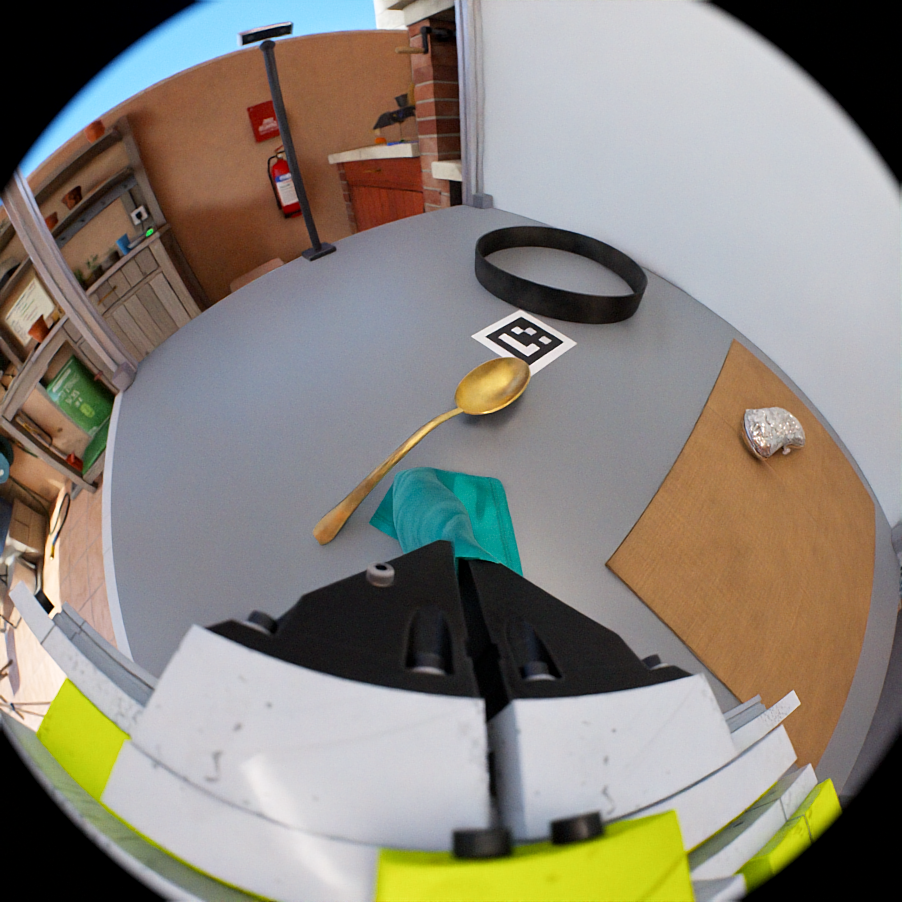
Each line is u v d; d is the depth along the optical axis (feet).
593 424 0.839
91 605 2.277
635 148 0.897
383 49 2.092
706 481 0.712
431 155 2.465
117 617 0.536
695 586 0.572
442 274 1.316
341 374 0.980
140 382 1.131
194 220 3.185
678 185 0.892
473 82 1.033
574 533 0.683
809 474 0.685
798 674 0.354
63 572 2.433
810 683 0.315
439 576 0.231
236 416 0.917
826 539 0.544
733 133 0.406
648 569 0.610
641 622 0.561
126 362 1.101
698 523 0.653
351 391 0.936
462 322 1.096
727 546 0.610
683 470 0.735
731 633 0.491
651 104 0.593
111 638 2.101
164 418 0.954
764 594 0.520
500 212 1.919
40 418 2.357
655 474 0.749
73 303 0.606
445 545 0.304
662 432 0.819
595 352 1.000
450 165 2.324
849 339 0.525
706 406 0.854
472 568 0.260
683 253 1.168
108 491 0.789
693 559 0.607
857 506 0.565
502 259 1.400
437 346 1.027
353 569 0.659
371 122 3.674
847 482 0.635
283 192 3.730
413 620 0.167
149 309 2.748
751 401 0.870
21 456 2.030
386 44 1.987
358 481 0.774
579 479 0.753
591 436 0.818
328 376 0.980
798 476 0.687
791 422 0.704
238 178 3.156
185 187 2.544
